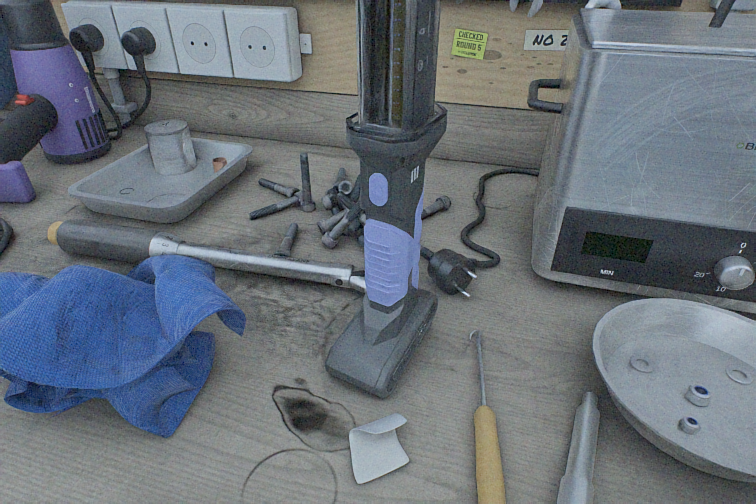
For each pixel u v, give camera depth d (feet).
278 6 2.071
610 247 1.288
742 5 1.561
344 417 1.065
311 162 2.223
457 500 0.910
